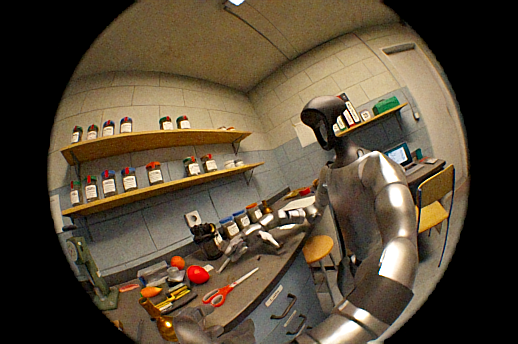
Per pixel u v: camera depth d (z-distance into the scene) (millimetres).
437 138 492
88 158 293
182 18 390
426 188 294
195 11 376
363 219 231
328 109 281
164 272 404
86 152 255
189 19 435
